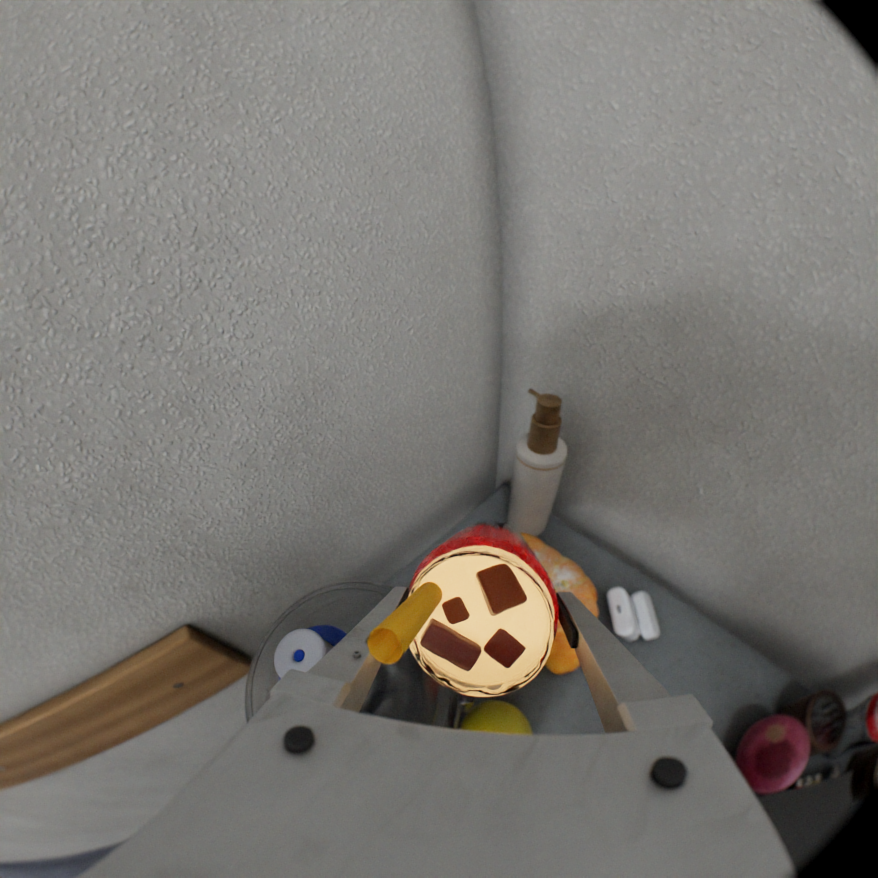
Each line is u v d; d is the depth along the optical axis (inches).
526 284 11.61
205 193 5.74
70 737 7.91
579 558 13.41
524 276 11.49
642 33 3.71
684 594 10.96
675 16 2.77
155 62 3.74
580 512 15.03
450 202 9.37
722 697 6.75
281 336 8.29
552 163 8.14
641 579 11.68
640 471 11.04
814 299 4.05
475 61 7.22
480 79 7.65
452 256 10.42
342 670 3.15
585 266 9.27
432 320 11.18
